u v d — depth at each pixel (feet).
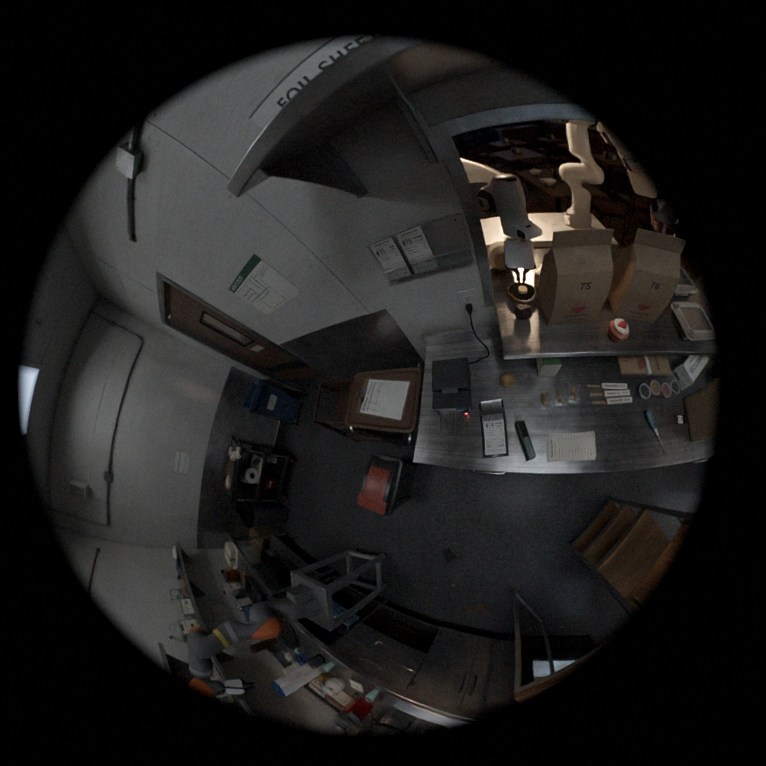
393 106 0.403
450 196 1.012
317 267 2.061
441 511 4.288
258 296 2.685
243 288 2.496
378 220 1.386
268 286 2.444
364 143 0.706
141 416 3.833
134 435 3.518
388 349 3.745
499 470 1.901
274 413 7.871
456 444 2.340
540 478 3.203
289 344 4.288
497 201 0.987
